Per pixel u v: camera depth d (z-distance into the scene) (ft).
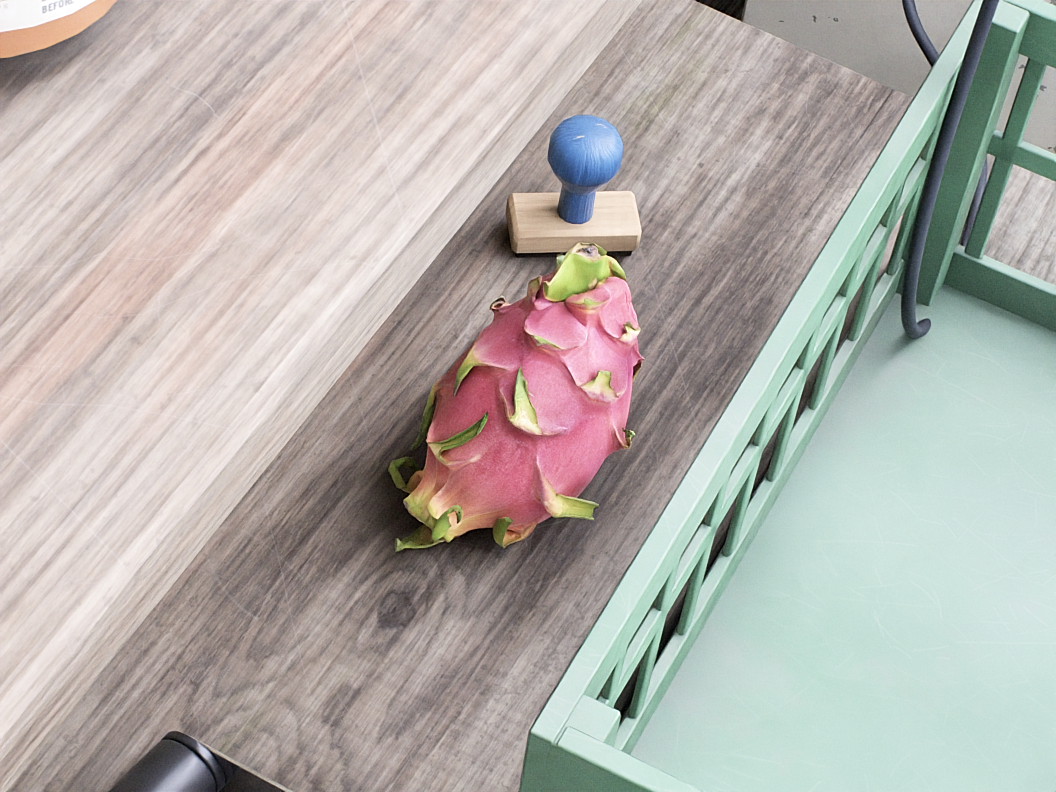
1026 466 3.768
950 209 3.782
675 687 3.490
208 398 1.636
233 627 3.507
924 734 3.482
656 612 3.191
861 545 3.657
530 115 1.870
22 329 1.655
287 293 1.695
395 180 1.765
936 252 3.851
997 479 3.749
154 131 1.770
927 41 4.312
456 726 3.448
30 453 1.597
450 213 1.804
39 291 1.675
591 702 2.826
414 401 3.771
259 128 1.781
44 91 1.782
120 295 1.680
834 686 3.514
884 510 3.697
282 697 3.448
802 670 3.524
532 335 3.479
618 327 3.526
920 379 3.847
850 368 3.834
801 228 4.053
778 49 4.291
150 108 1.783
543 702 3.484
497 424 3.494
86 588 1.542
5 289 1.674
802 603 3.589
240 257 1.710
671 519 2.977
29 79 1.788
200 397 1.636
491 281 3.924
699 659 3.520
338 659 3.493
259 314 1.682
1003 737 3.490
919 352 3.878
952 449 3.774
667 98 4.197
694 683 3.496
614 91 4.195
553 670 3.516
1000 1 3.548
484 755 3.425
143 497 1.586
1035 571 3.658
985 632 3.589
